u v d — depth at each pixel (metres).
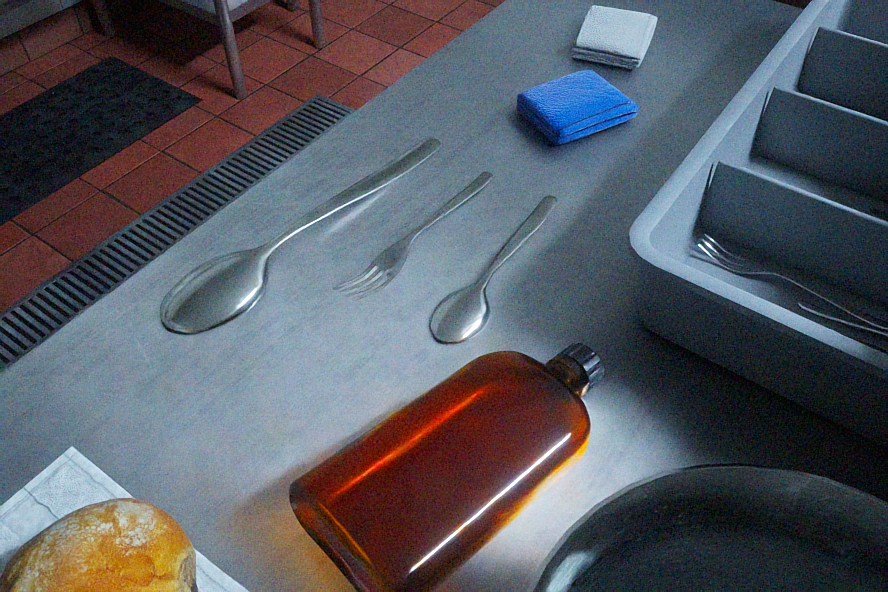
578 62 0.793
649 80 0.770
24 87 2.318
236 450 0.486
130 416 0.503
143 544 0.394
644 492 0.363
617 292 0.576
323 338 0.547
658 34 0.830
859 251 0.543
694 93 0.754
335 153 0.692
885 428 0.469
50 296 1.736
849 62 0.702
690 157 0.550
